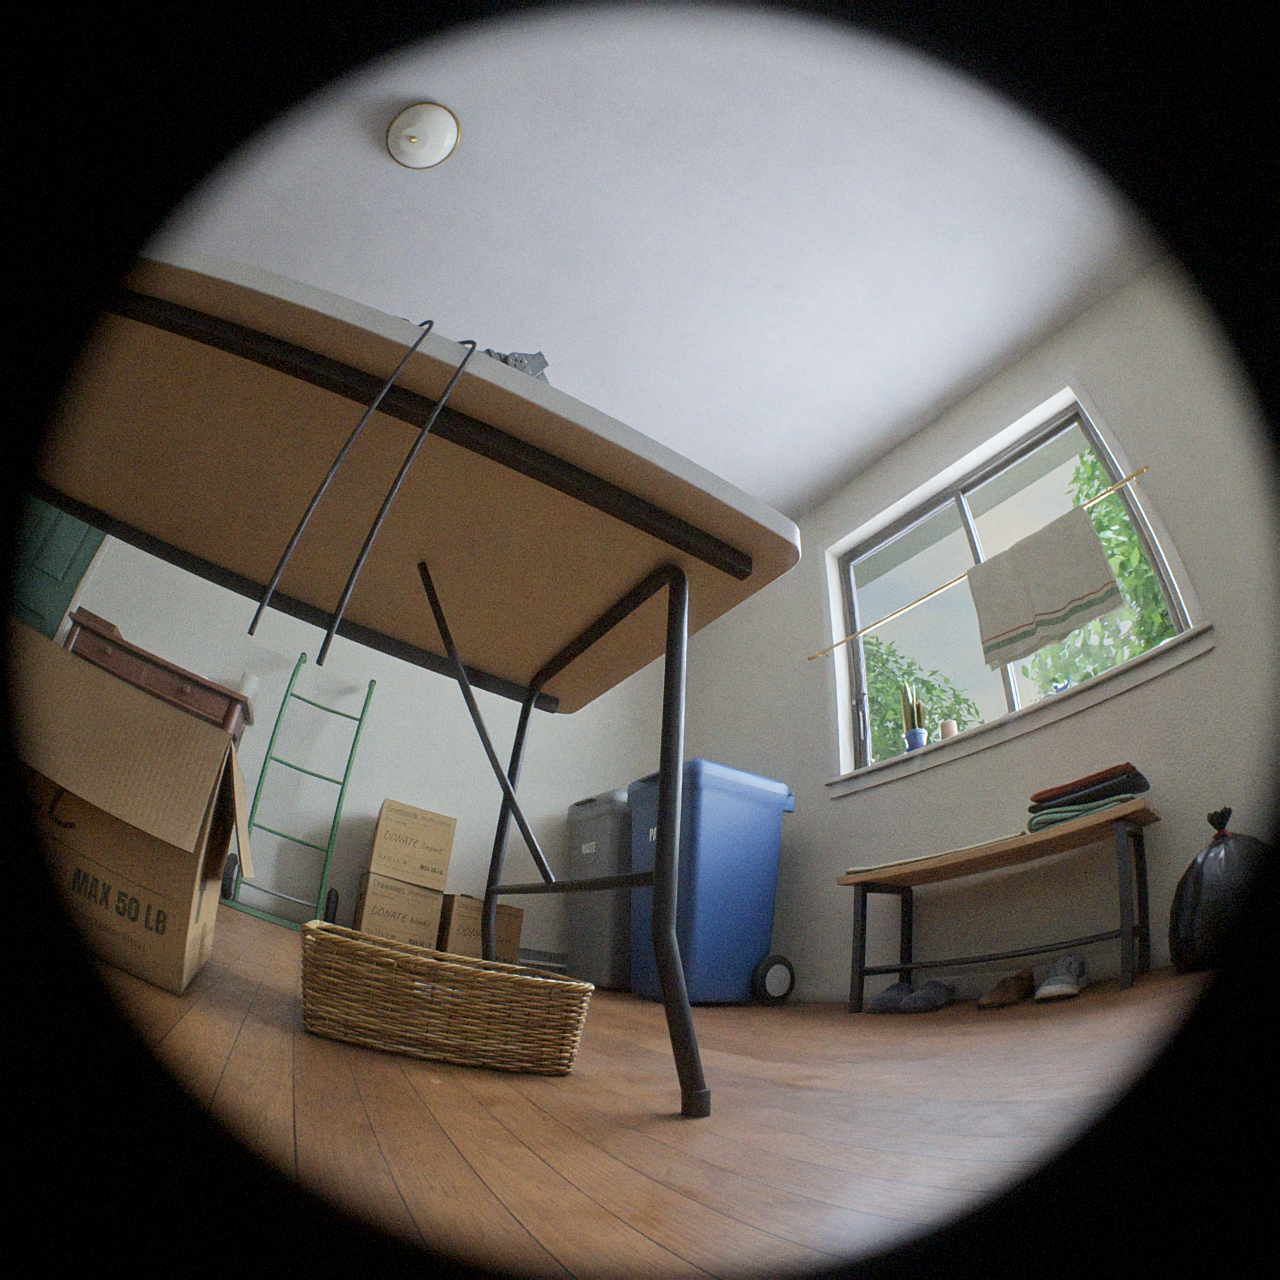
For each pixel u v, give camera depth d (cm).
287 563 89.2
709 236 181.1
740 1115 42.4
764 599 317.5
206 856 45.6
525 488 71.8
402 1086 36.7
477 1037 51.7
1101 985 94.4
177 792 41.1
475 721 81.6
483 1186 20.9
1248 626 96.1
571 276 200.6
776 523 76.3
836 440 263.8
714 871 187.4
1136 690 128.3
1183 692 113.1
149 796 38.4
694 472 70.6
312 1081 29.7
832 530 285.9
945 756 184.5
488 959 93.2
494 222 177.3
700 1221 19.4
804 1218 18.9
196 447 63.7
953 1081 46.0
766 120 134.4
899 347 212.3
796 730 259.3
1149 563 142.7
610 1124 37.8
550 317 218.5
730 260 189.6
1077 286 159.3
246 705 186.3
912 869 145.3
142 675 160.0
